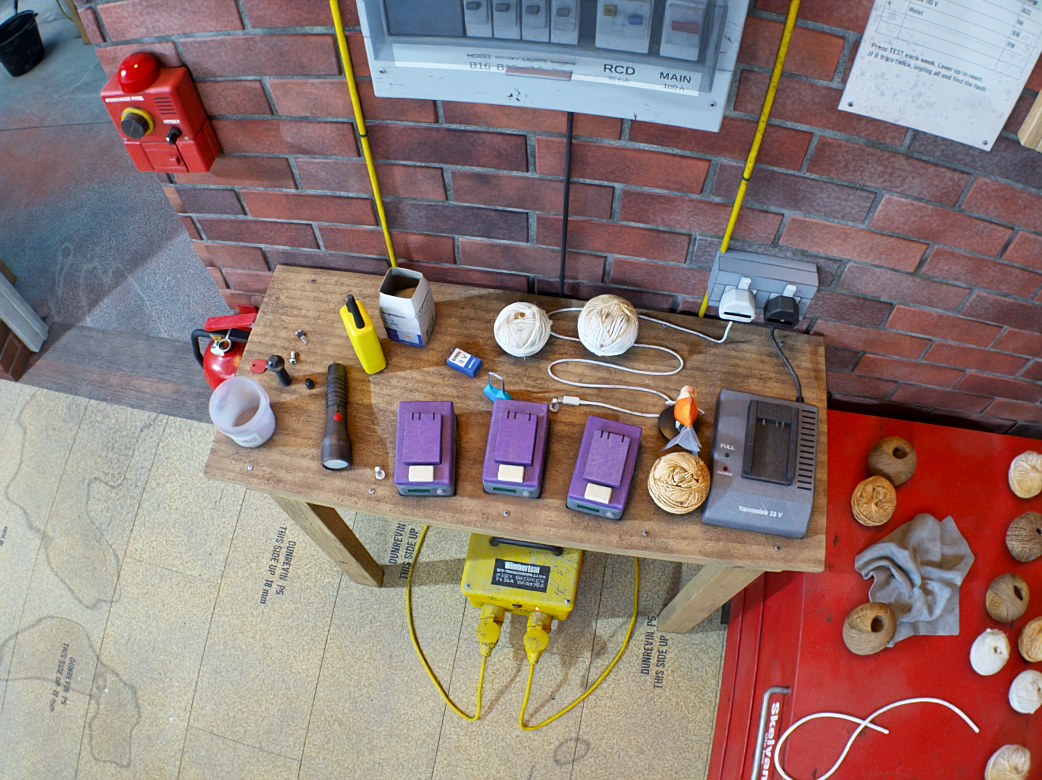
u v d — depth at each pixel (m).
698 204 0.931
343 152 0.955
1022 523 1.071
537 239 1.060
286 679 1.678
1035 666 0.998
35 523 1.867
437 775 1.565
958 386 1.174
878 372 1.191
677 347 1.112
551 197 0.975
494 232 1.062
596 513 0.980
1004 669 1.005
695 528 0.980
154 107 0.840
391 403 1.081
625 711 1.629
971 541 1.126
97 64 2.924
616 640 1.714
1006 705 0.972
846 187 0.844
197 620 1.747
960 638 1.045
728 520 0.953
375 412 1.075
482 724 1.625
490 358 1.112
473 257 1.123
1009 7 0.534
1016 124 0.666
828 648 1.062
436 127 0.896
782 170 0.849
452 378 1.098
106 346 2.146
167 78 0.820
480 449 1.044
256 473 1.034
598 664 1.688
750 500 0.948
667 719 1.613
